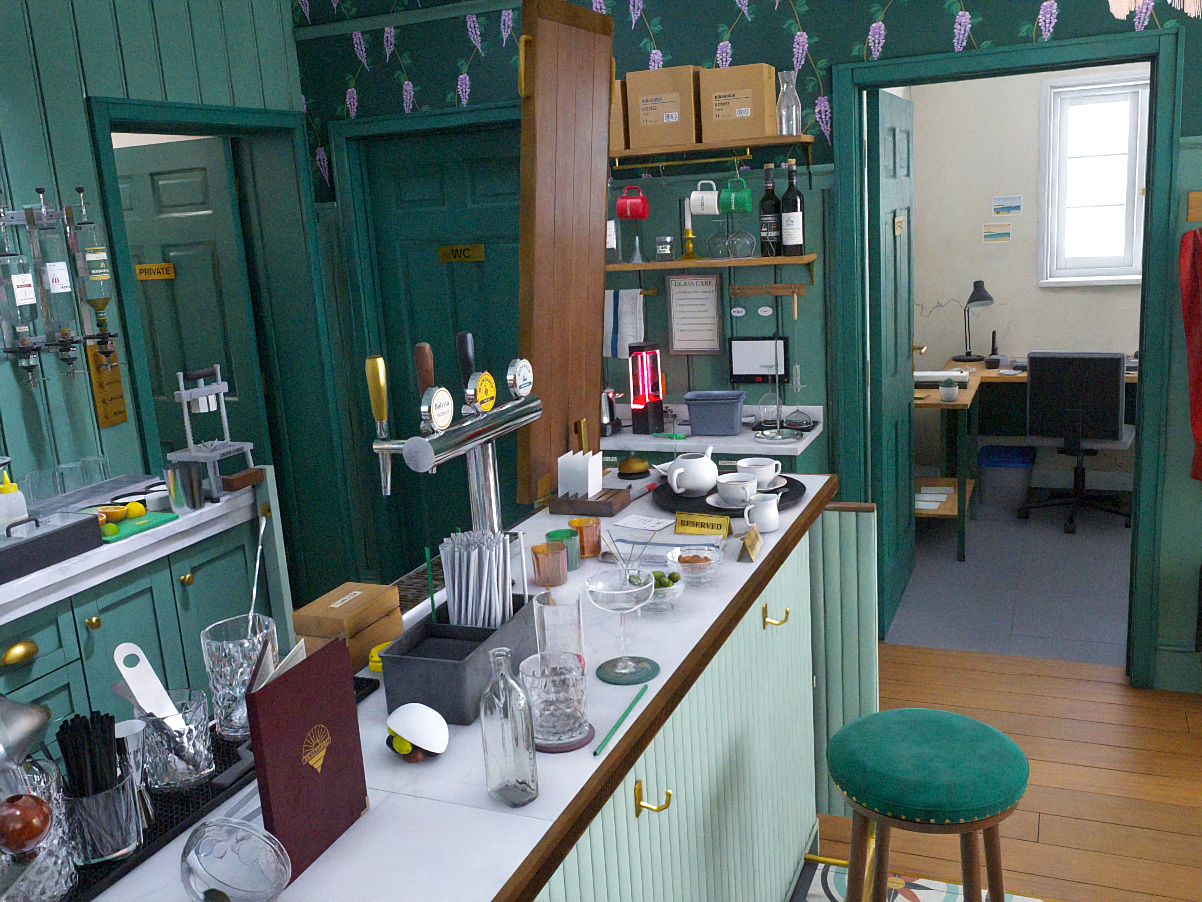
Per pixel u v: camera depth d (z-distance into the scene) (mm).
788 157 3789
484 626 1608
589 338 2713
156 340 4925
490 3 4067
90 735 1196
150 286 4852
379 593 1743
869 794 1832
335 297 4666
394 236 4601
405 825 1250
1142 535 3594
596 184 2632
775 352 3660
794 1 3665
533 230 2351
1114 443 5179
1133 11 3292
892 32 3568
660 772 1715
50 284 3164
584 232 2603
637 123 3778
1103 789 3119
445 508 4818
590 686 1575
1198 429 3360
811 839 2761
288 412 4775
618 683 1572
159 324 4881
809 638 2699
